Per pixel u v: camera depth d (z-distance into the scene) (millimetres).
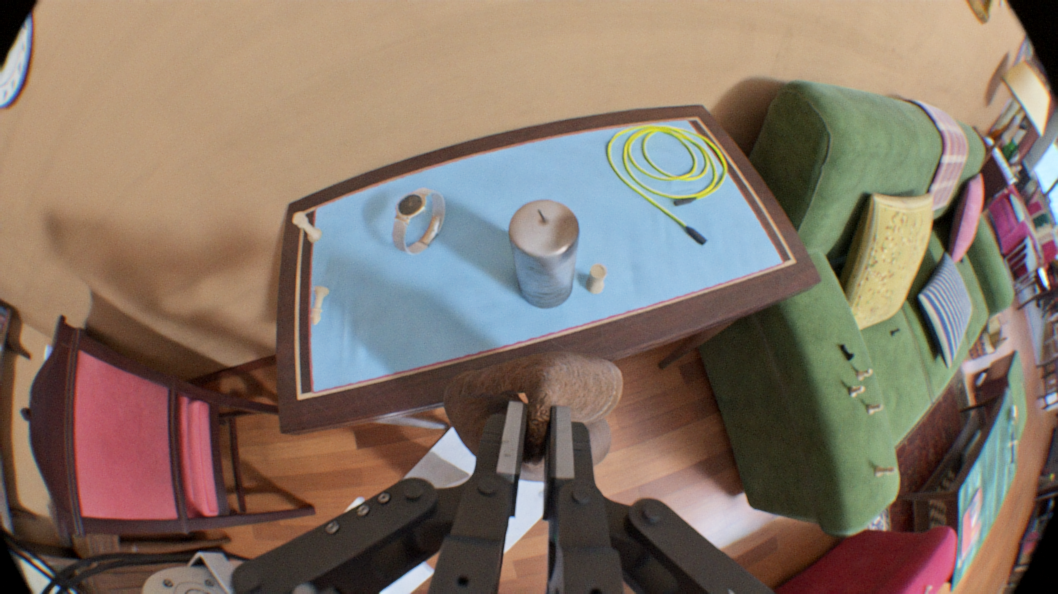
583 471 96
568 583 53
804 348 556
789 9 370
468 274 470
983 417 701
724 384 942
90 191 279
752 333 758
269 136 435
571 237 324
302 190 567
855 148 401
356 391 417
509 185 526
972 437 601
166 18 171
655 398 1094
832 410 492
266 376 1216
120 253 442
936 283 616
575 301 444
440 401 408
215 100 329
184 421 668
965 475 397
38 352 351
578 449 105
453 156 563
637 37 450
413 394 412
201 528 523
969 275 685
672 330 420
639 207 494
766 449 748
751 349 774
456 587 51
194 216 492
